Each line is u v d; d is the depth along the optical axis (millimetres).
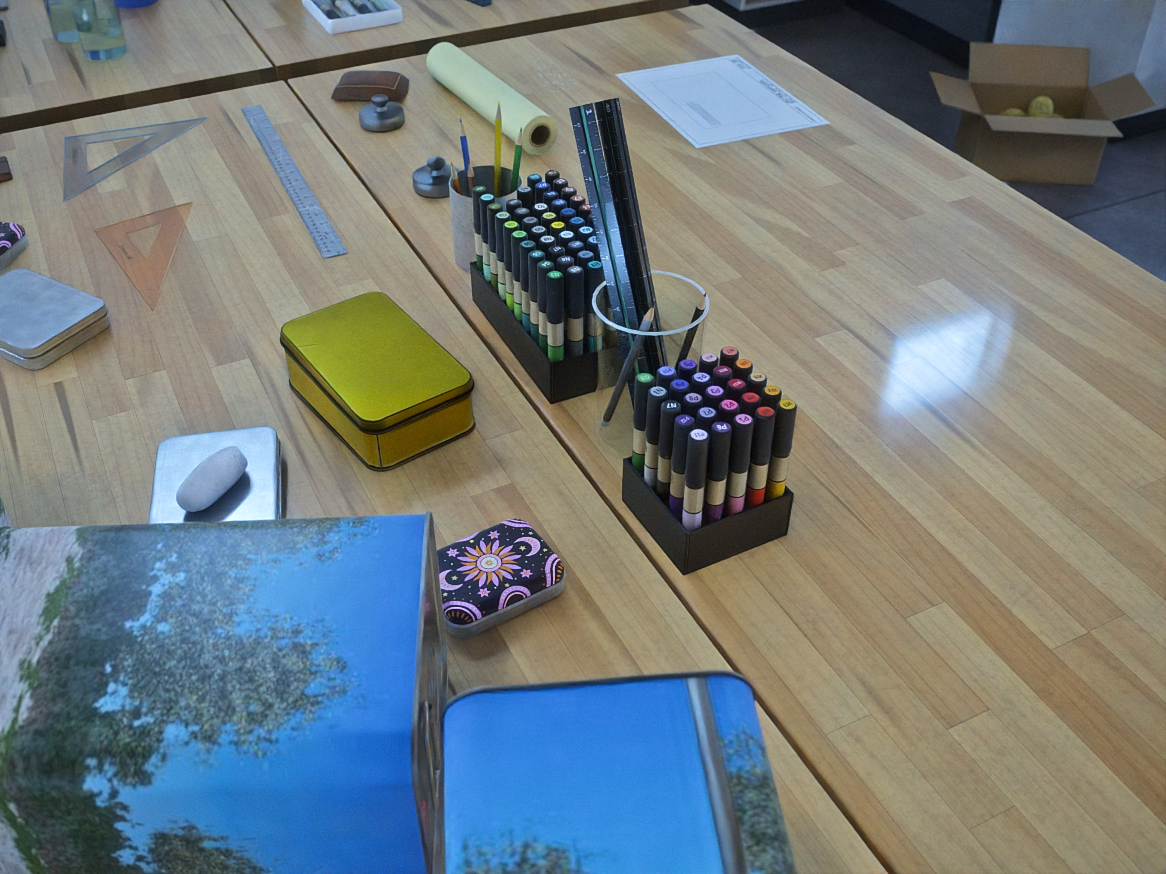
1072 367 1235
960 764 854
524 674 917
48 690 685
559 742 608
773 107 1734
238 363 1233
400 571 762
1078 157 3570
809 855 797
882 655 933
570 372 1166
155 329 1282
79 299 1274
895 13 4583
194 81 1809
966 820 818
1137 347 1264
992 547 1027
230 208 1492
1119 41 3698
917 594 984
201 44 1922
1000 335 1280
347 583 754
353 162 1592
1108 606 973
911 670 921
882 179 1560
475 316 1303
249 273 1371
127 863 698
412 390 1097
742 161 1598
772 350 1255
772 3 4550
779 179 1558
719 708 625
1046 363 1240
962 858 795
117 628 723
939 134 3898
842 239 1437
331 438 1139
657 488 1003
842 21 4701
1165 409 1180
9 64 1861
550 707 625
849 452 1126
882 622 960
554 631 951
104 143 1637
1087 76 3688
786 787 839
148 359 1238
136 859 695
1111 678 915
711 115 1711
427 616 814
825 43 4516
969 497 1077
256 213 1482
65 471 1099
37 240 1430
